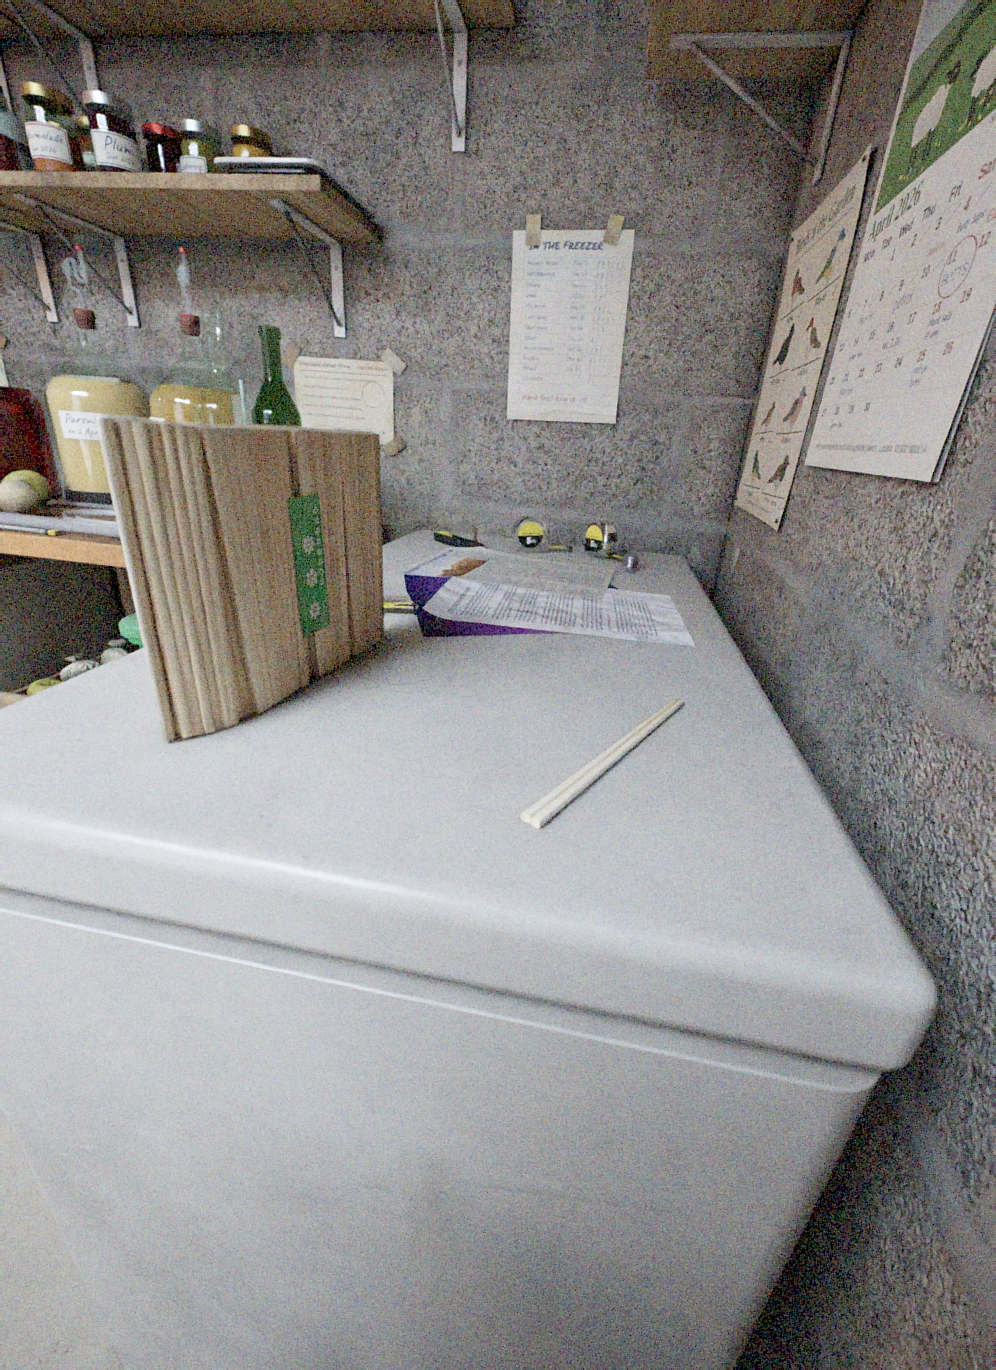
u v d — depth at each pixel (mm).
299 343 1089
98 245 1086
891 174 532
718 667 527
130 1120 359
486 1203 323
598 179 917
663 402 1020
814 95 836
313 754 341
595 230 941
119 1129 365
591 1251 323
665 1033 261
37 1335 671
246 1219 382
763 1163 269
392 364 1071
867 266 562
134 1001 309
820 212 736
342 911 254
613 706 433
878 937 240
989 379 356
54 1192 419
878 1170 368
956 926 324
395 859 263
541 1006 269
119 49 963
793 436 731
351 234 963
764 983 228
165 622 316
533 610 654
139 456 283
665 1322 338
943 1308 298
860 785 453
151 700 390
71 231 1076
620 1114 274
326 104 942
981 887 308
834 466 577
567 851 276
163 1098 342
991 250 365
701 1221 295
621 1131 278
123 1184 394
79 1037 332
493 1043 270
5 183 859
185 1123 348
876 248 545
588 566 907
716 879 265
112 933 290
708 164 886
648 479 1074
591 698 444
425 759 344
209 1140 351
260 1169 353
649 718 407
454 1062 281
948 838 340
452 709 409
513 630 583
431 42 889
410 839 276
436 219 976
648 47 761
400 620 590
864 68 651
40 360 1190
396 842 274
